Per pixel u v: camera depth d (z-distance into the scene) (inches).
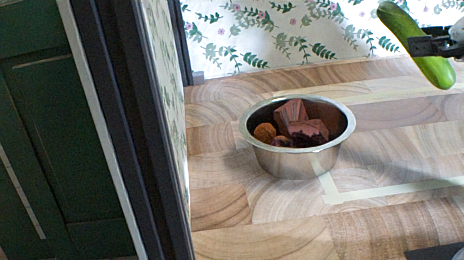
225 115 39.43
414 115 34.21
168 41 33.22
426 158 29.79
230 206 29.89
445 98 35.42
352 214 27.08
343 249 25.08
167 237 11.86
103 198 65.10
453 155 29.46
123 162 9.99
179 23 41.13
